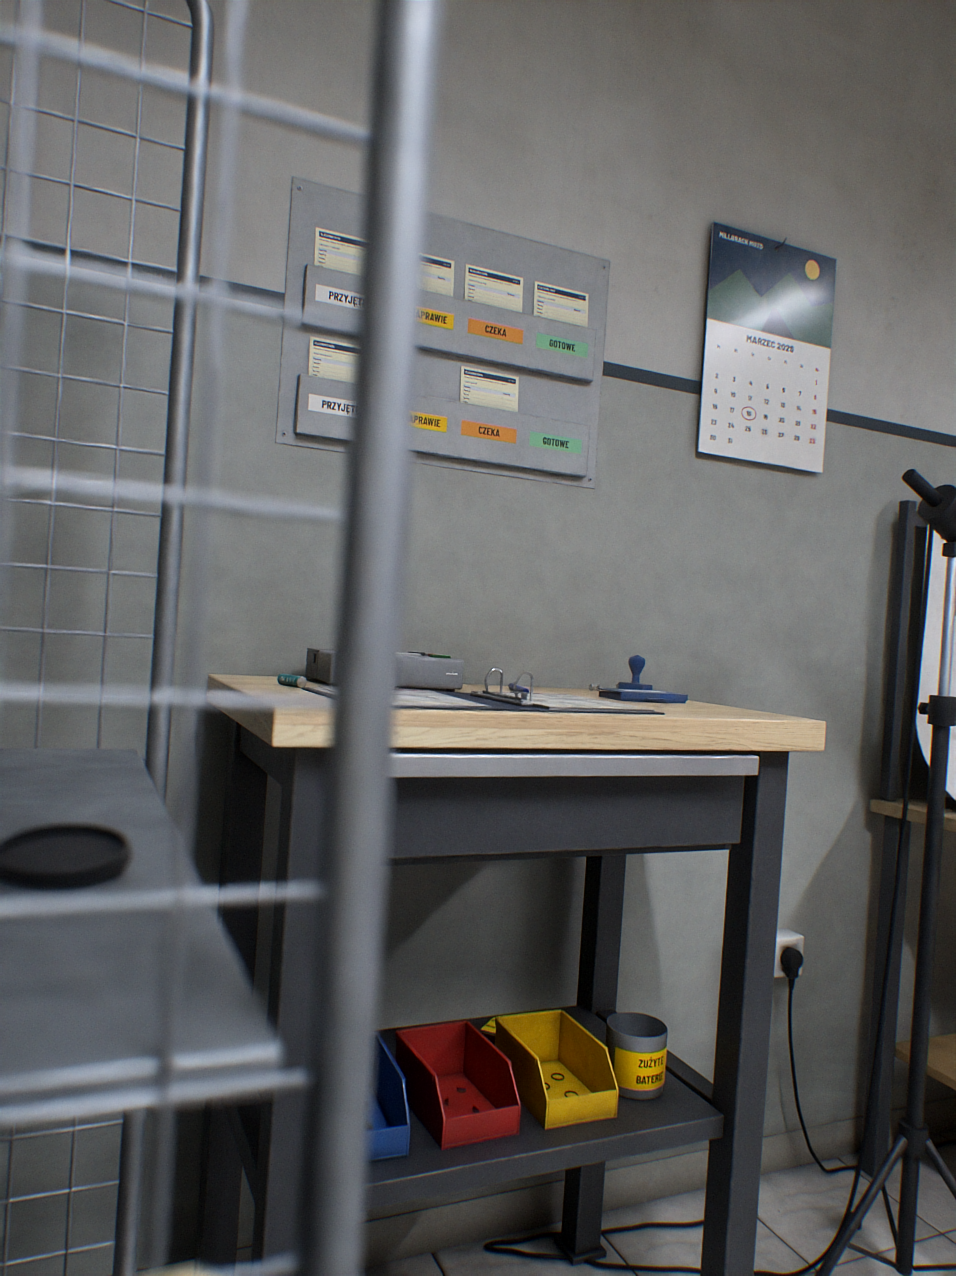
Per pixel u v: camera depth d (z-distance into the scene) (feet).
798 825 5.996
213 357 0.896
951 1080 5.652
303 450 4.583
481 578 5.006
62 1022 0.982
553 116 5.091
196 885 1.508
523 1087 3.959
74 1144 2.908
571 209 5.157
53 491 2.821
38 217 4.065
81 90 4.119
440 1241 5.024
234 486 4.451
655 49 5.348
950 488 4.555
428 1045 4.095
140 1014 1.014
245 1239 4.597
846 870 6.183
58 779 2.342
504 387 5.008
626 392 5.345
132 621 4.282
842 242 5.982
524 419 5.015
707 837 3.810
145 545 4.294
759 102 5.669
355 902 0.944
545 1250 5.084
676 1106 4.024
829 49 5.883
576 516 5.236
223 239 0.895
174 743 4.377
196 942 1.247
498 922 5.119
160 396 4.299
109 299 4.195
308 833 3.114
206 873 4.459
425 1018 4.958
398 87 0.938
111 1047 0.933
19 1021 0.977
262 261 4.470
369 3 4.644
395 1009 4.885
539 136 5.060
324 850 0.959
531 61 5.025
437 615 4.907
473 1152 3.565
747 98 5.630
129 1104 0.886
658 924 5.565
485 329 4.901
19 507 4.073
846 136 5.966
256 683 3.927
